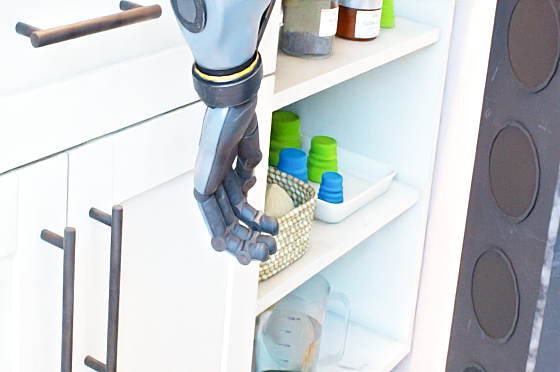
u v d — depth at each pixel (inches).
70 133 36.25
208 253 46.32
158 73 39.85
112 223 37.40
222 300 48.28
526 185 31.25
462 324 34.65
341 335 72.55
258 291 54.21
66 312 36.02
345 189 67.51
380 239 72.00
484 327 33.52
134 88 38.78
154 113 40.19
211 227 39.39
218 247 39.75
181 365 46.42
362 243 72.87
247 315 50.09
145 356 43.79
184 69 41.26
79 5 35.62
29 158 34.76
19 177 34.56
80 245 38.04
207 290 46.94
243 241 39.82
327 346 71.02
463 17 66.83
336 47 59.13
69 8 35.23
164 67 40.10
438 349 72.67
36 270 36.26
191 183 43.93
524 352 31.74
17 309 35.91
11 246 34.94
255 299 50.43
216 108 36.52
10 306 35.93
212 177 38.13
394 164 70.23
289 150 65.80
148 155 40.44
